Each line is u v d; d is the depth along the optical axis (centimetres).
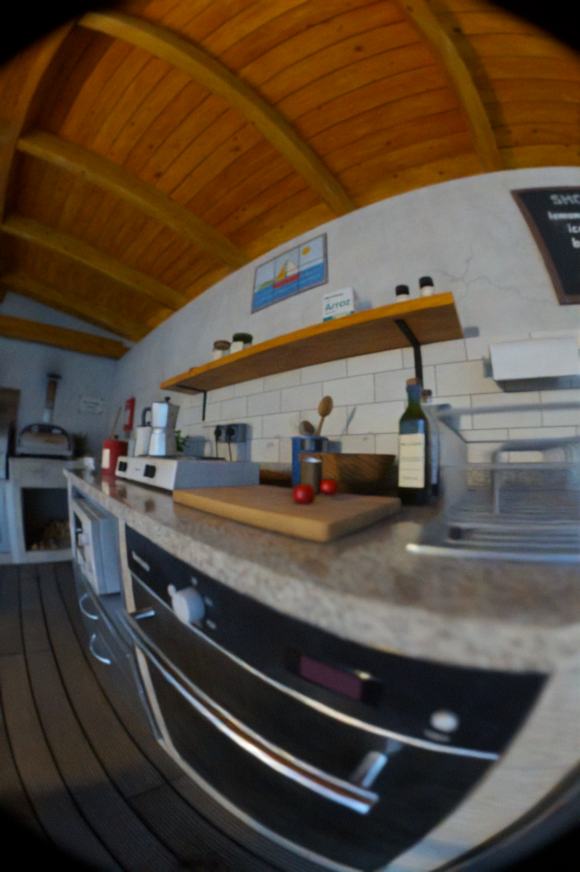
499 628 9.6
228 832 18.9
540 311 55.6
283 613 20.1
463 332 70.6
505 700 9.1
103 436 272.3
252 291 131.1
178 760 40.6
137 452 110.4
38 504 199.2
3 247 102.5
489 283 64.8
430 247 76.3
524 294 58.2
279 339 85.4
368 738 14.1
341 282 98.3
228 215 131.9
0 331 156.2
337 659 16.6
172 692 34.4
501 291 62.7
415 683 12.9
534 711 8.2
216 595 25.4
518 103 30.3
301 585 17.2
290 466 104.3
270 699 20.6
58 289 179.3
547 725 6.9
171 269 179.4
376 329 71.4
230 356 100.3
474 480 65.5
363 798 8.4
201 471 62.3
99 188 95.6
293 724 18.6
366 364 89.3
